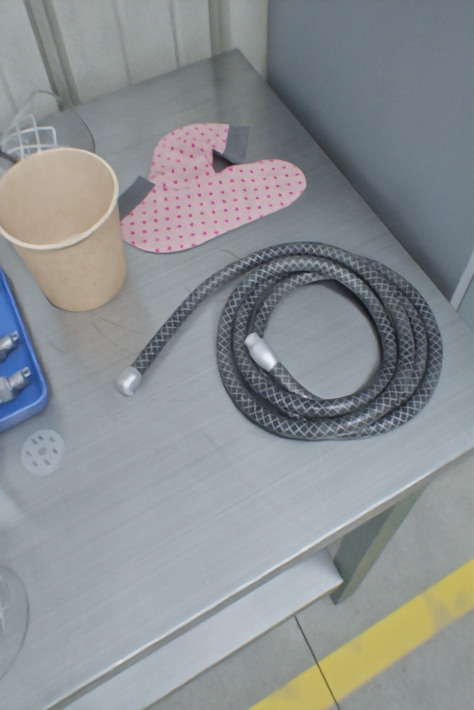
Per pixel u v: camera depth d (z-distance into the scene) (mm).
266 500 468
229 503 468
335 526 455
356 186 738
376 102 631
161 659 1000
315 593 1046
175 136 700
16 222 545
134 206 642
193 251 608
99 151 695
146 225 627
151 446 496
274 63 819
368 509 462
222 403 515
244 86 752
